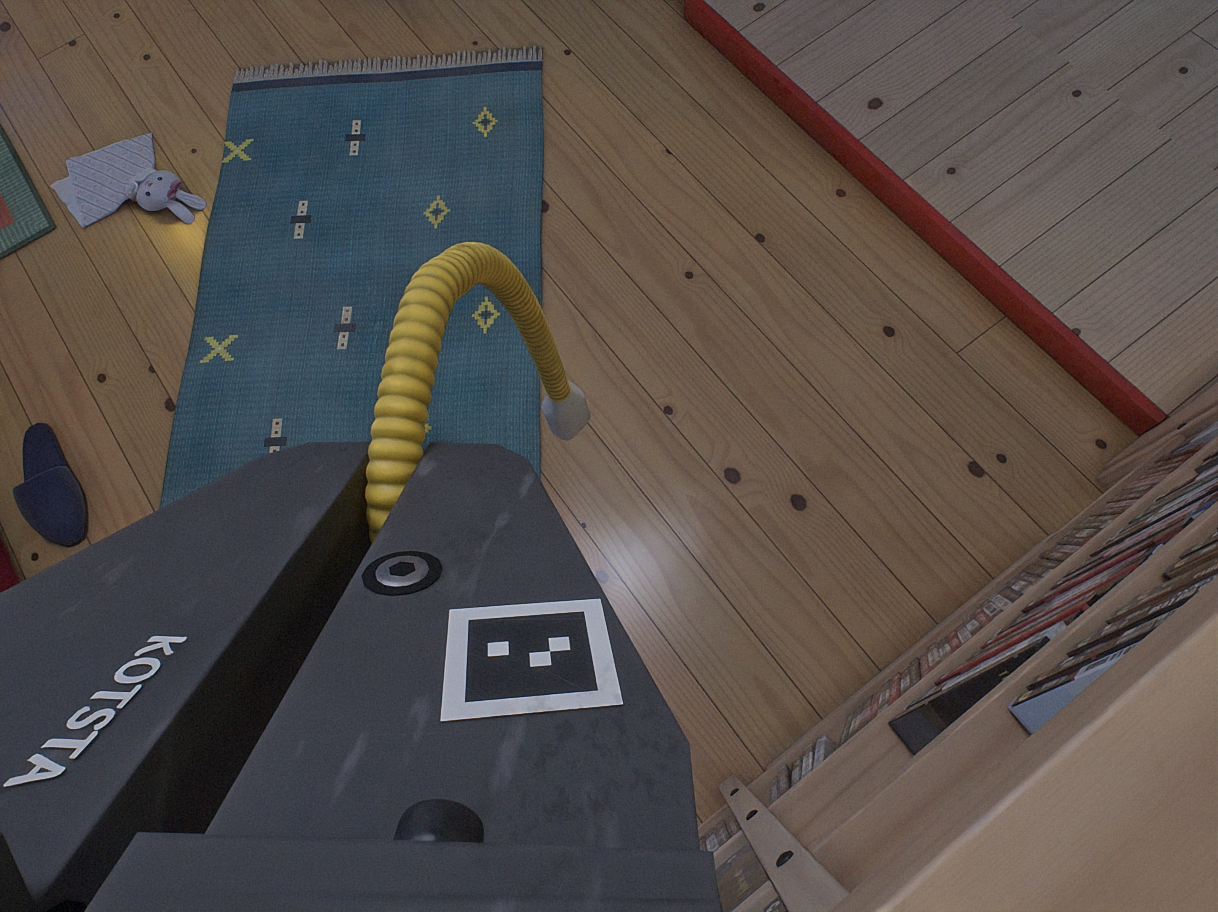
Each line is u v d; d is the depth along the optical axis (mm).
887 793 497
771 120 1553
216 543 88
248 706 75
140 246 1569
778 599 1237
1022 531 1244
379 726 62
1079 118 1426
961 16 1527
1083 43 1482
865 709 895
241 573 82
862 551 1252
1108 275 1317
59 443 1430
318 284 1498
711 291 1434
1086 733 284
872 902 279
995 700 510
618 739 62
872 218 1459
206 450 1397
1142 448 1166
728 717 1184
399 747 60
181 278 1535
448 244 1506
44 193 1634
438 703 65
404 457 106
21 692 66
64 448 1428
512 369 1405
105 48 1761
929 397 1332
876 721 735
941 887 271
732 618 1233
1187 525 598
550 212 1521
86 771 58
